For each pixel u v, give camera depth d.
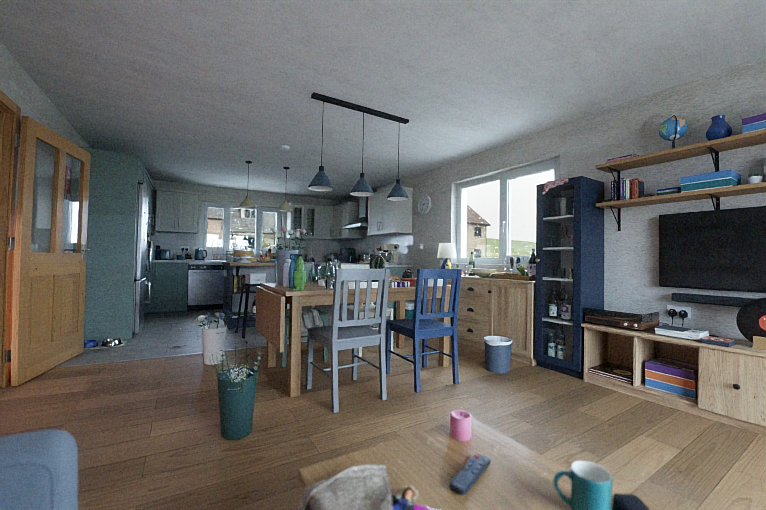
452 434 1.028
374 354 3.397
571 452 1.667
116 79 2.591
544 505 0.739
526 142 3.678
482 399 2.320
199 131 3.690
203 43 2.150
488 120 3.287
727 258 2.202
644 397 2.329
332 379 2.104
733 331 2.215
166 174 5.652
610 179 2.926
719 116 2.190
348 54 2.261
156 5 1.812
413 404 2.224
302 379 2.649
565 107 2.964
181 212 6.004
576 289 2.753
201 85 2.689
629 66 2.306
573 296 2.777
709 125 2.349
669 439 1.785
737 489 1.367
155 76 2.551
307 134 3.751
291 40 2.118
